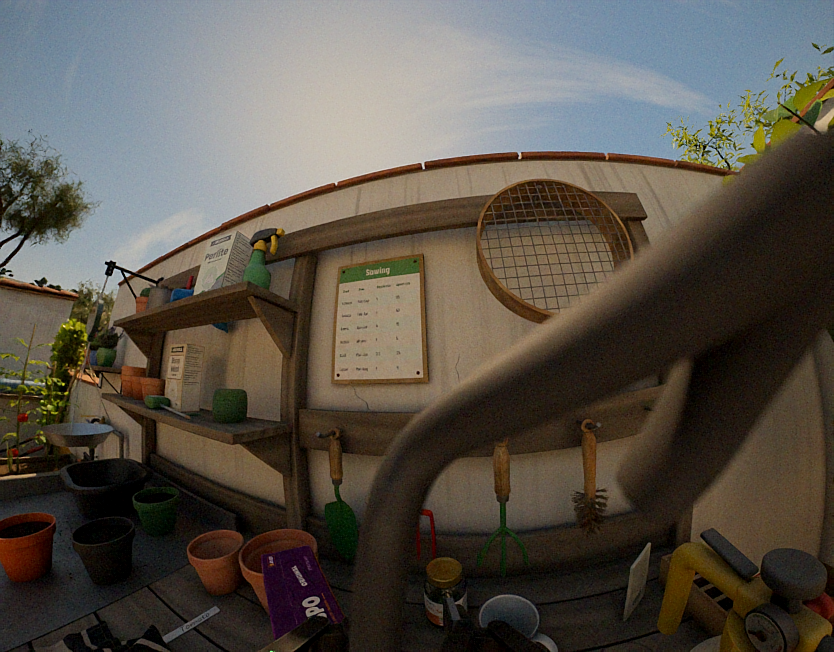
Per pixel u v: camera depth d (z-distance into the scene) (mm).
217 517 390
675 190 492
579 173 552
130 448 583
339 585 298
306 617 108
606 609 190
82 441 332
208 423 334
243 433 314
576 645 148
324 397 502
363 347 502
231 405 371
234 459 496
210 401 556
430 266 542
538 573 309
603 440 357
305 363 516
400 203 609
